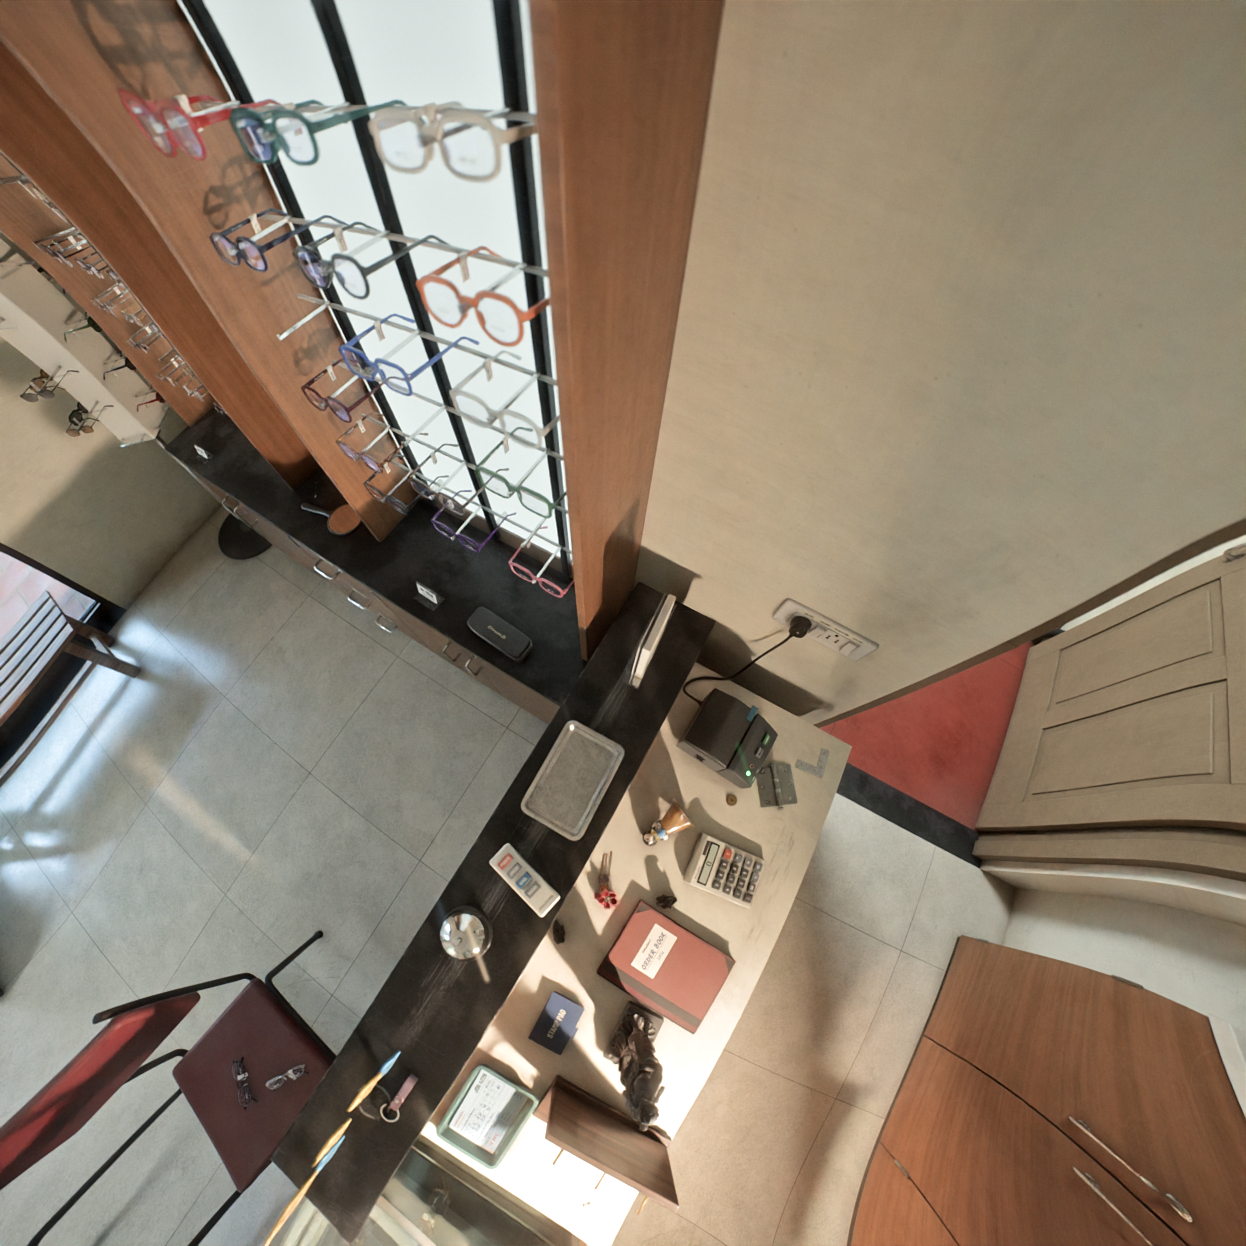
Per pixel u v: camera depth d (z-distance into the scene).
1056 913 1.240
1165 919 0.920
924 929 1.439
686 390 0.572
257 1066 0.898
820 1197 1.058
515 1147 0.657
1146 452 0.311
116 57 0.355
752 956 0.821
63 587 1.978
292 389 0.757
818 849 1.575
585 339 0.339
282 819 1.575
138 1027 0.689
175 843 1.502
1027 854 1.284
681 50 0.230
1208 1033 0.664
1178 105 0.190
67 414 1.348
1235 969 0.798
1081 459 0.358
